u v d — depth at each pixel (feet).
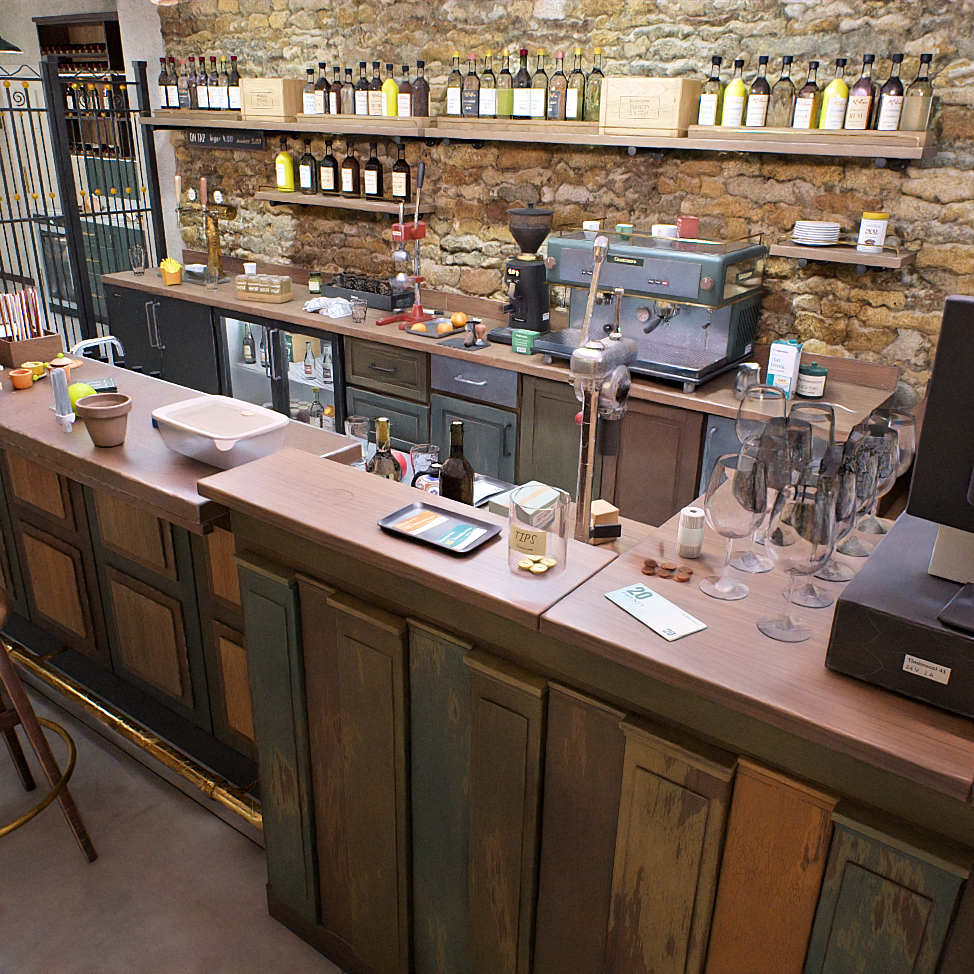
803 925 4.063
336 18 14.321
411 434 13.352
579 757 4.591
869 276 10.664
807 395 10.381
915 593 3.693
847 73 10.232
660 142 10.839
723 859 4.228
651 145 10.918
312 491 5.432
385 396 13.464
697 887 4.319
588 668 4.378
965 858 3.472
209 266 16.855
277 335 14.401
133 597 8.502
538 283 12.404
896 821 3.646
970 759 3.281
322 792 6.165
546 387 11.615
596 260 5.662
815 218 10.852
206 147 16.772
